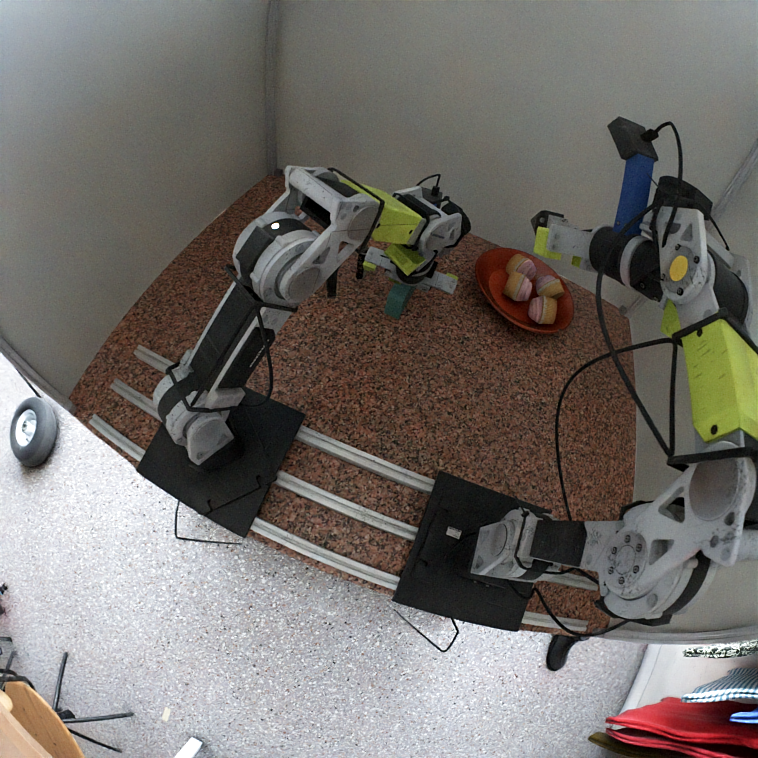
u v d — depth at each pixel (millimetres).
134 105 324
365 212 276
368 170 766
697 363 152
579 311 760
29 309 322
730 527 89
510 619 408
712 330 141
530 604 443
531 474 548
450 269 744
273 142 752
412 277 530
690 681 539
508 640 1002
